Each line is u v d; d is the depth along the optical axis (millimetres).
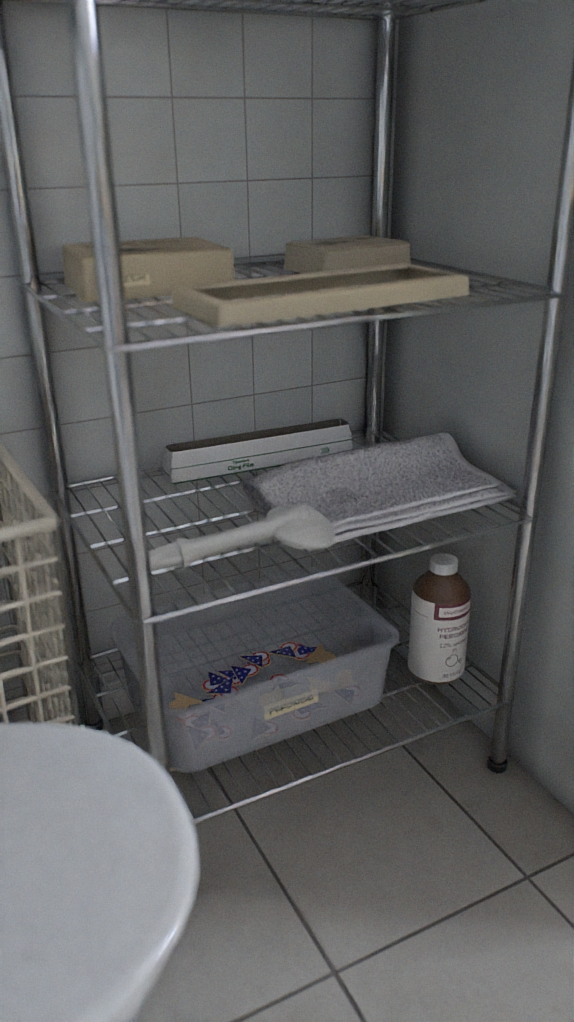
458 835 1193
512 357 1145
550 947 1029
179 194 1165
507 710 1259
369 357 1390
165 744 976
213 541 995
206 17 1094
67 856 610
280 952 1026
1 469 1096
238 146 1177
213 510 1388
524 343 1119
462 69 1118
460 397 1267
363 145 1264
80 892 581
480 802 1251
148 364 1239
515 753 1328
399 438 1445
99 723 1408
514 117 1051
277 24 1139
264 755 1350
